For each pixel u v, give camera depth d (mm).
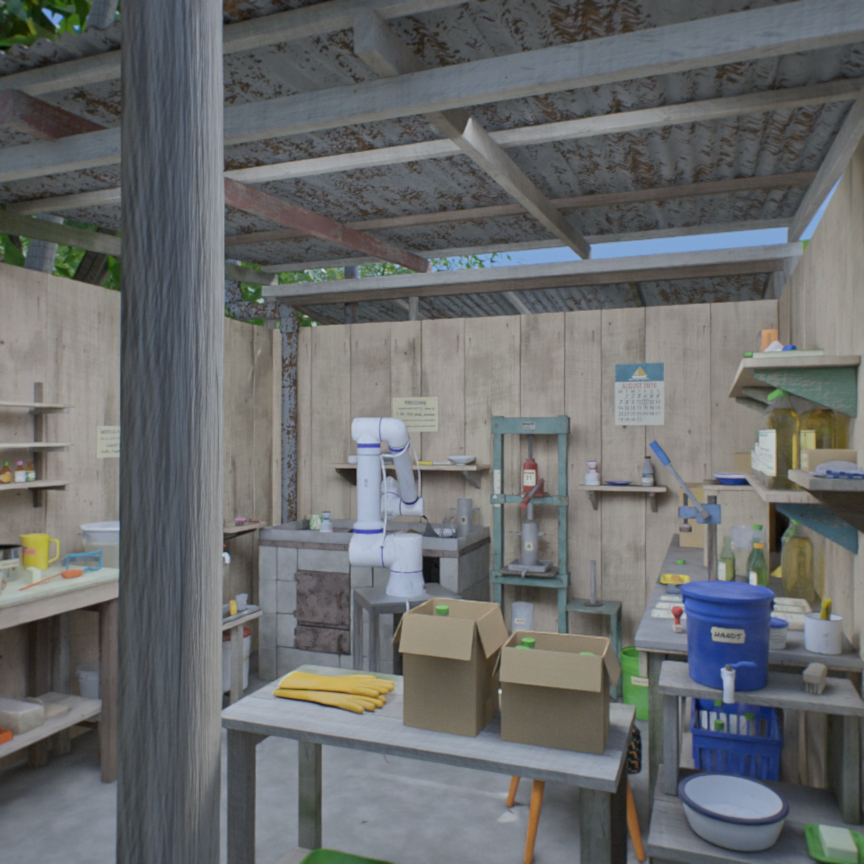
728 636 1746
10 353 3256
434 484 4775
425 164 2980
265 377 5124
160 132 604
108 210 3580
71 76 1928
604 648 1908
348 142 2648
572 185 3347
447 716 1876
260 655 4469
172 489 602
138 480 602
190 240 612
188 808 606
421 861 2562
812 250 2738
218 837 634
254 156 2798
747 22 1479
